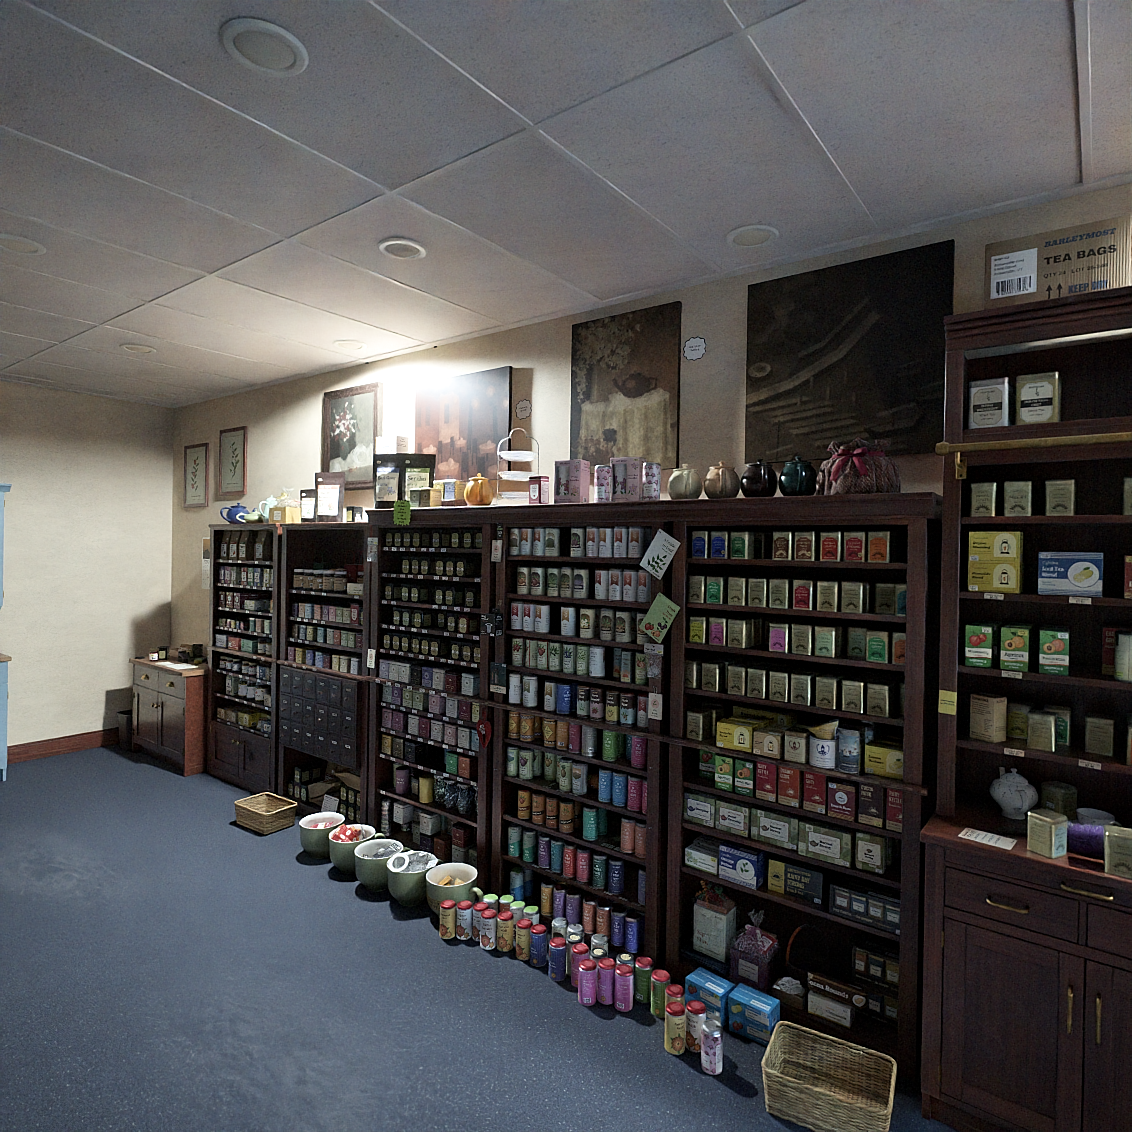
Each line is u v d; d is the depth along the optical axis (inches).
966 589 89.47
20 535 206.22
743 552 102.87
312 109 73.93
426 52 64.74
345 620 162.78
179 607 236.01
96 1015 97.10
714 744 104.23
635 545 114.18
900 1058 88.35
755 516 99.78
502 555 129.93
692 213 95.32
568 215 96.51
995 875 76.85
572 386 134.18
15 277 122.85
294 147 81.02
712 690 105.57
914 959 87.44
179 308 137.87
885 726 100.38
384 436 162.04
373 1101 82.91
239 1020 96.57
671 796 108.27
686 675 108.32
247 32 62.34
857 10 59.11
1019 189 87.71
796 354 108.01
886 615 90.51
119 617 227.42
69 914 123.14
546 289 124.31
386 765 156.67
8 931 117.49
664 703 110.60
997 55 64.20
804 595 97.36
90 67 67.92
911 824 87.73
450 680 138.45
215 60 66.67
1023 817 85.16
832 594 95.03
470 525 135.08
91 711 221.55
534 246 106.62
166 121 76.45
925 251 97.16
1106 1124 70.91
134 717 216.35
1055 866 72.88
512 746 130.79
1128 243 76.05
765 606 100.79
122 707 228.58
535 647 127.67
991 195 89.28
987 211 92.63
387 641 152.12
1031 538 89.88
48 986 103.22
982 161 81.57
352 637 161.04
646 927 110.85
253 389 207.71
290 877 138.15
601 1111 82.01
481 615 129.80
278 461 199.40
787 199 91.16
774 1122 80.84
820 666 105.99
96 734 222.35
